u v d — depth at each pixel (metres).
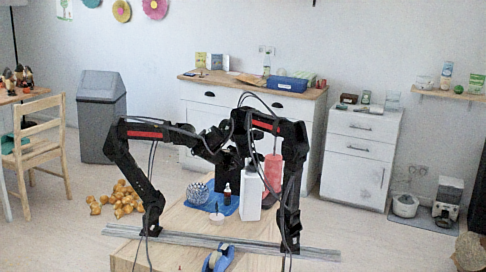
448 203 3.604
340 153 3.624
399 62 3.633
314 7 3.762
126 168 1.588
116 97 4.136
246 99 3.772
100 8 4.576
